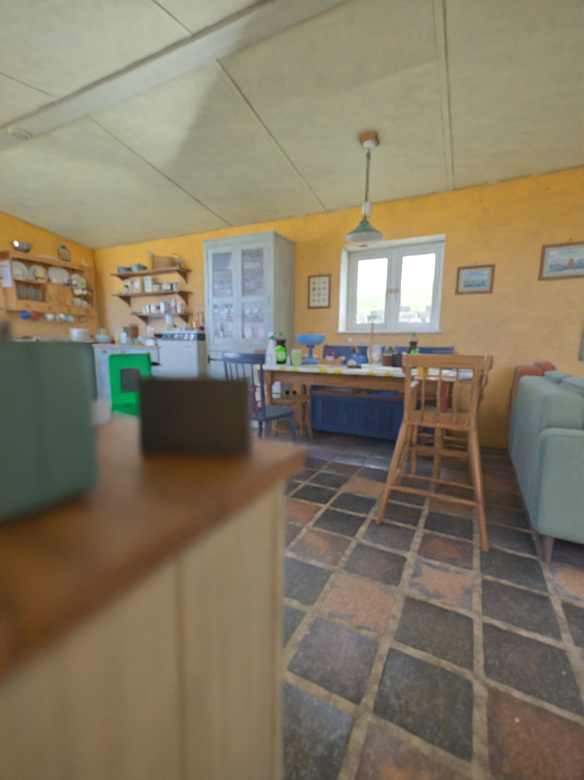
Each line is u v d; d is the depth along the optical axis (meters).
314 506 2.072
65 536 0.191
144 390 0.318
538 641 1.170
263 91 2.330
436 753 0.853
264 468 0.295
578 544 1.734
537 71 2.061
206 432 0.319
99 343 5.100
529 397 1.926
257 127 2.645
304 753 0.845
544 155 2.706
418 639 1.163
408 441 2.142
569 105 2.267
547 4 1.735
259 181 3.315
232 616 0.293
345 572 1.490
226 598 0.284
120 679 0.199
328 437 3.566
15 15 1.805
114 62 2.172
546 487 1.511
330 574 1.473
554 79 2.103
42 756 0.165
